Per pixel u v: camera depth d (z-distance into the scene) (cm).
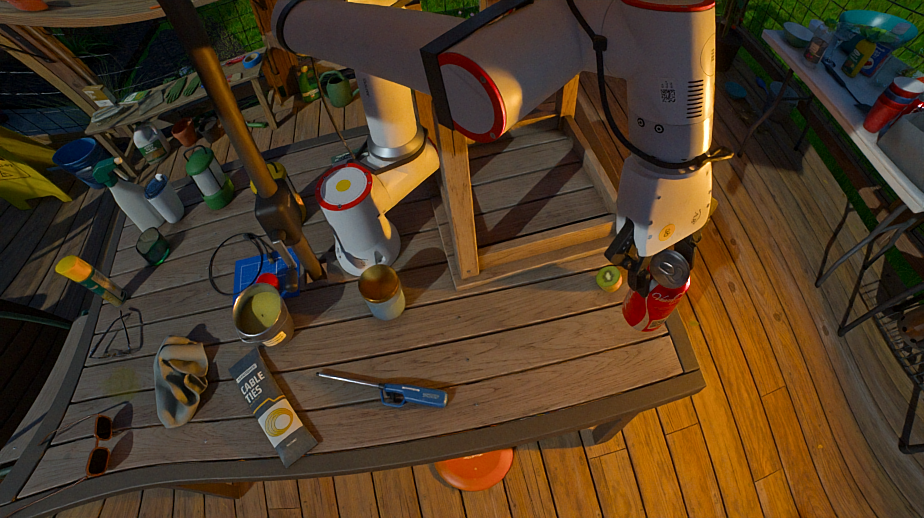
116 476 74.8
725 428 150.1
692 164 39.3
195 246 106.4
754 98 247.5
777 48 157.3
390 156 87.2
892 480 133.7
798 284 180.0
